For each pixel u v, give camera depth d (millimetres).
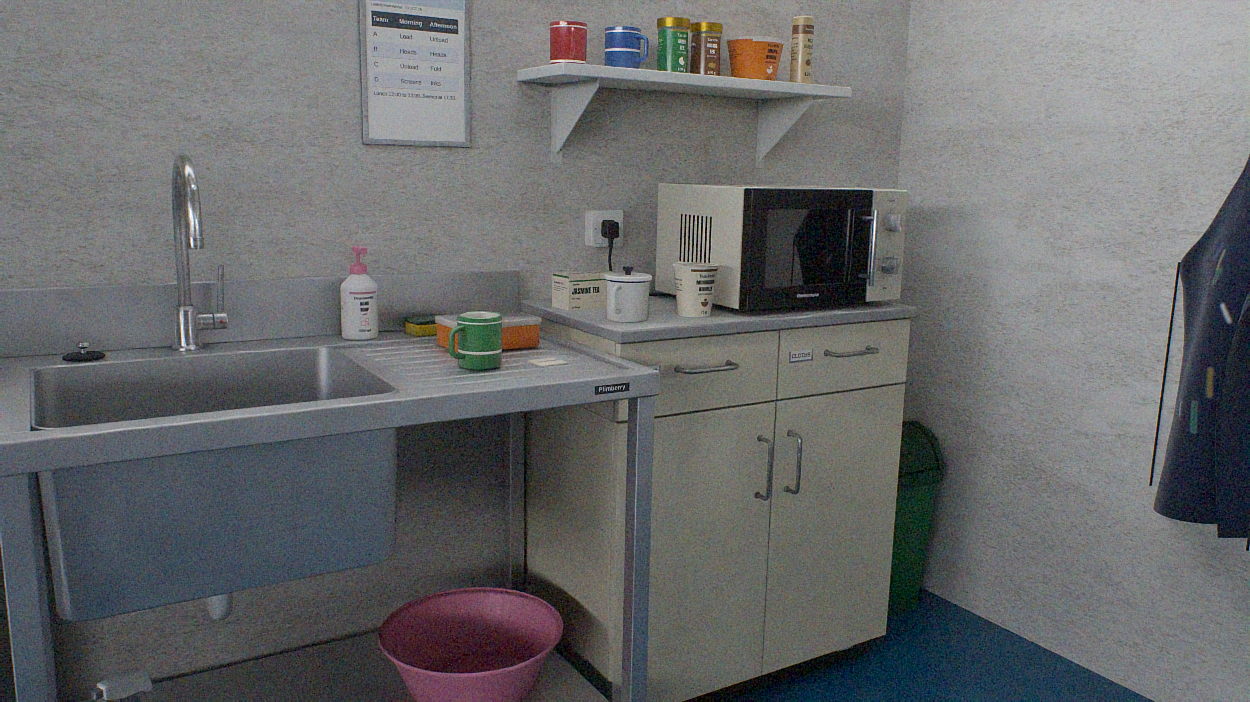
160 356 1714
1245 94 1974
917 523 2606
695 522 1994
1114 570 2302
